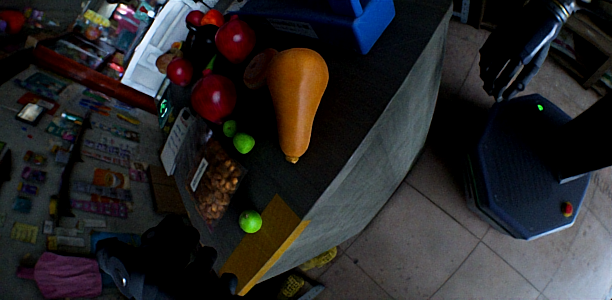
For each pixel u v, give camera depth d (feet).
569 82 1.314
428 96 1.007
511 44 0.484
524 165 1.269
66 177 2.265
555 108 1.098
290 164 0.716
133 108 6.596
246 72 0.970
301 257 1.051
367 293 2.439
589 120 0.538
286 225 0.657
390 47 0.625
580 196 0.771
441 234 2.182
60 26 5.279
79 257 1.603
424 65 0.673
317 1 0.635
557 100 1.472
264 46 1.017
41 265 0.968
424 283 2.090
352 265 2.688
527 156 1.263
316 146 0.680
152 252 0.187
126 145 4.830
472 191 1.805
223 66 1.206
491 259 1.697
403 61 0.588
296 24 0.736
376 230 2.669
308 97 0.598
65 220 1.845
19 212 1.065
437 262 2.095
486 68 0.673
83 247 1.850
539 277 1.176
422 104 0.992
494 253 1.698
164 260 0.181
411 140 1.338
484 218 1.784
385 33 0.649
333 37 0.663
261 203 0.739
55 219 1.574
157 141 6.460
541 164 1.147
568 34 1.077
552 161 1.069
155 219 3.687
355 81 0.666
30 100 2.210
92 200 2.634
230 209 0.819
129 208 3.306
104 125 4.587
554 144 1.045
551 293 0.954
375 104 0.607
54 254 1.255
